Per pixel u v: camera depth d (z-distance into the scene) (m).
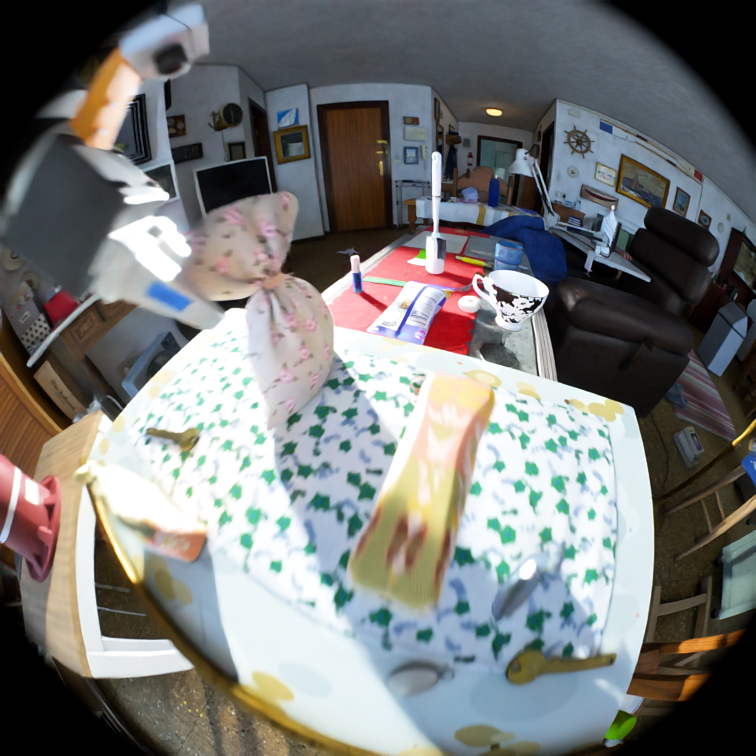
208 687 0.230
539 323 0.469
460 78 1.460
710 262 0.300
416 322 0.431
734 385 0.834
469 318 0.476
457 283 0.597
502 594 0.103
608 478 0.148
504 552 0.127
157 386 0.253
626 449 0.163
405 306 0.452
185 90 0.567
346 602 0.112
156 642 0.196
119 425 0.205
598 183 1.809
